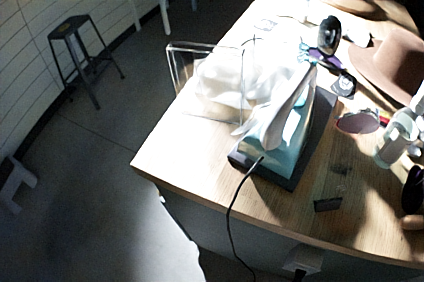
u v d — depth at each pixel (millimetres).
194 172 494
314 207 431
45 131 1661
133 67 1998
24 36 1219
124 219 1243
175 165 506
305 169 480
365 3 892
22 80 1345
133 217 1250
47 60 1514
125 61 2065
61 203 1299
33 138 1597
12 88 1275
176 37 2219
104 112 1716
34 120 1567
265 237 542
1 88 1175
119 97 1794
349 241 382
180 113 586
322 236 397
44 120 1670
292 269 493
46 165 1470
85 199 1317
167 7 2646
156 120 1633
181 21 2410
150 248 1147
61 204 1295
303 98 465
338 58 661
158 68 1956
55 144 1576
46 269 1032
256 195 457
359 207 419
